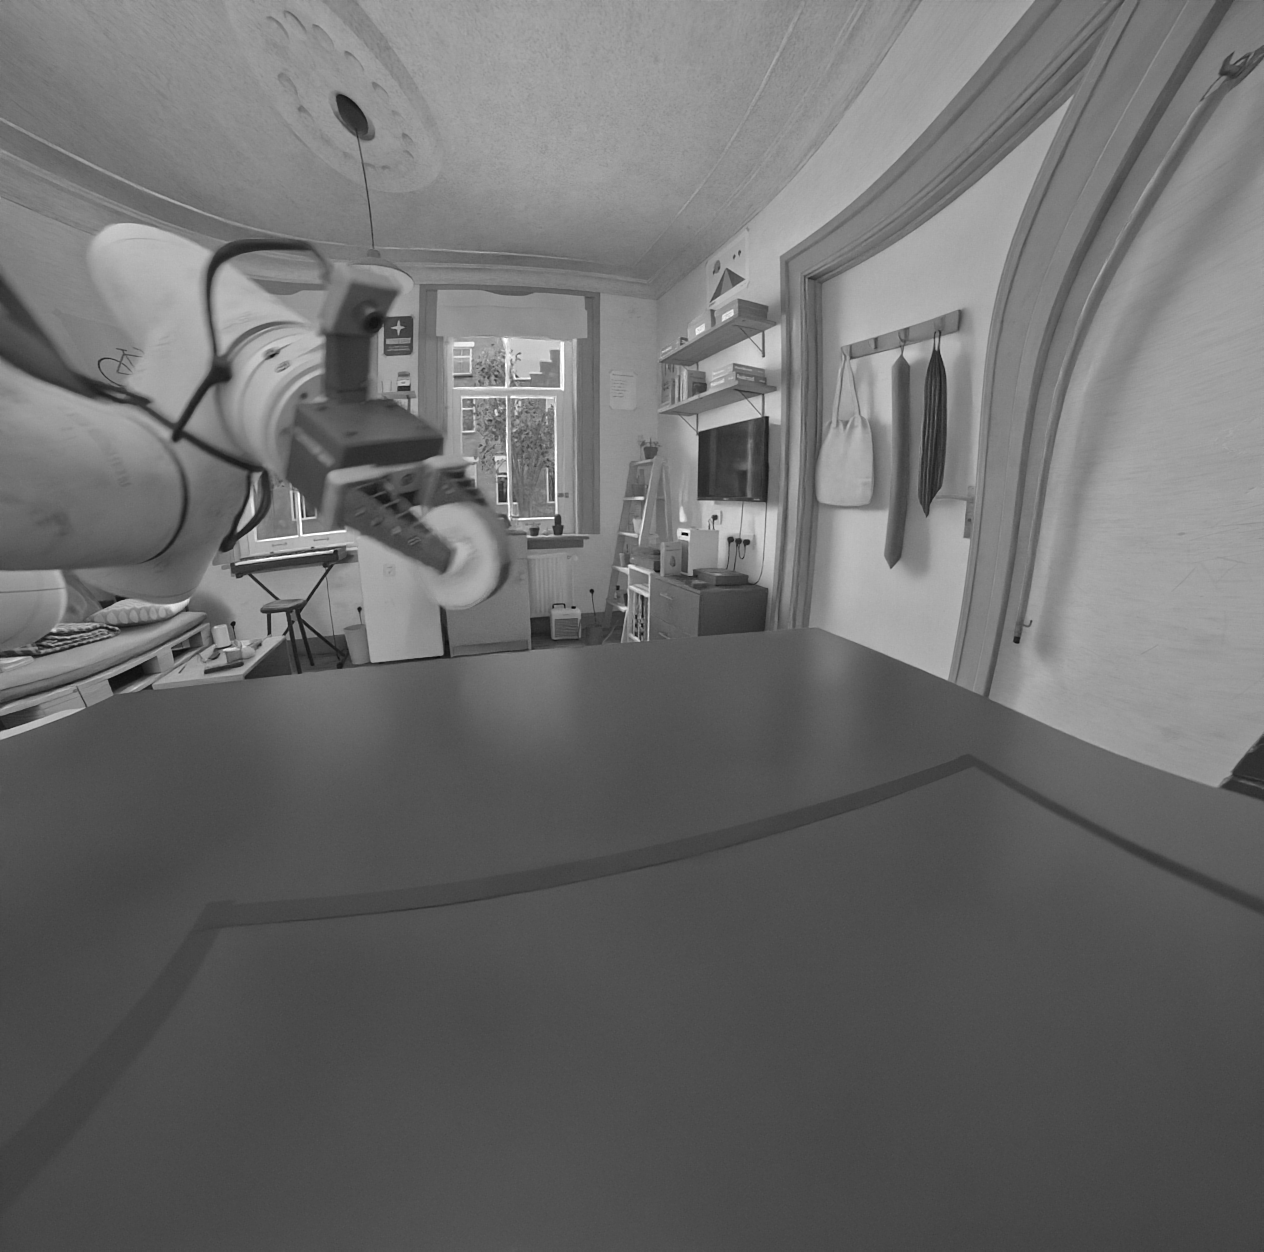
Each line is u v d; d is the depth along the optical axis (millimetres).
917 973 227
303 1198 144
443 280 2782
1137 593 942
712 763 467
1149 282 907
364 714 567
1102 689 1027
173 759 434
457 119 1616
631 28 1374
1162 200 907
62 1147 164
